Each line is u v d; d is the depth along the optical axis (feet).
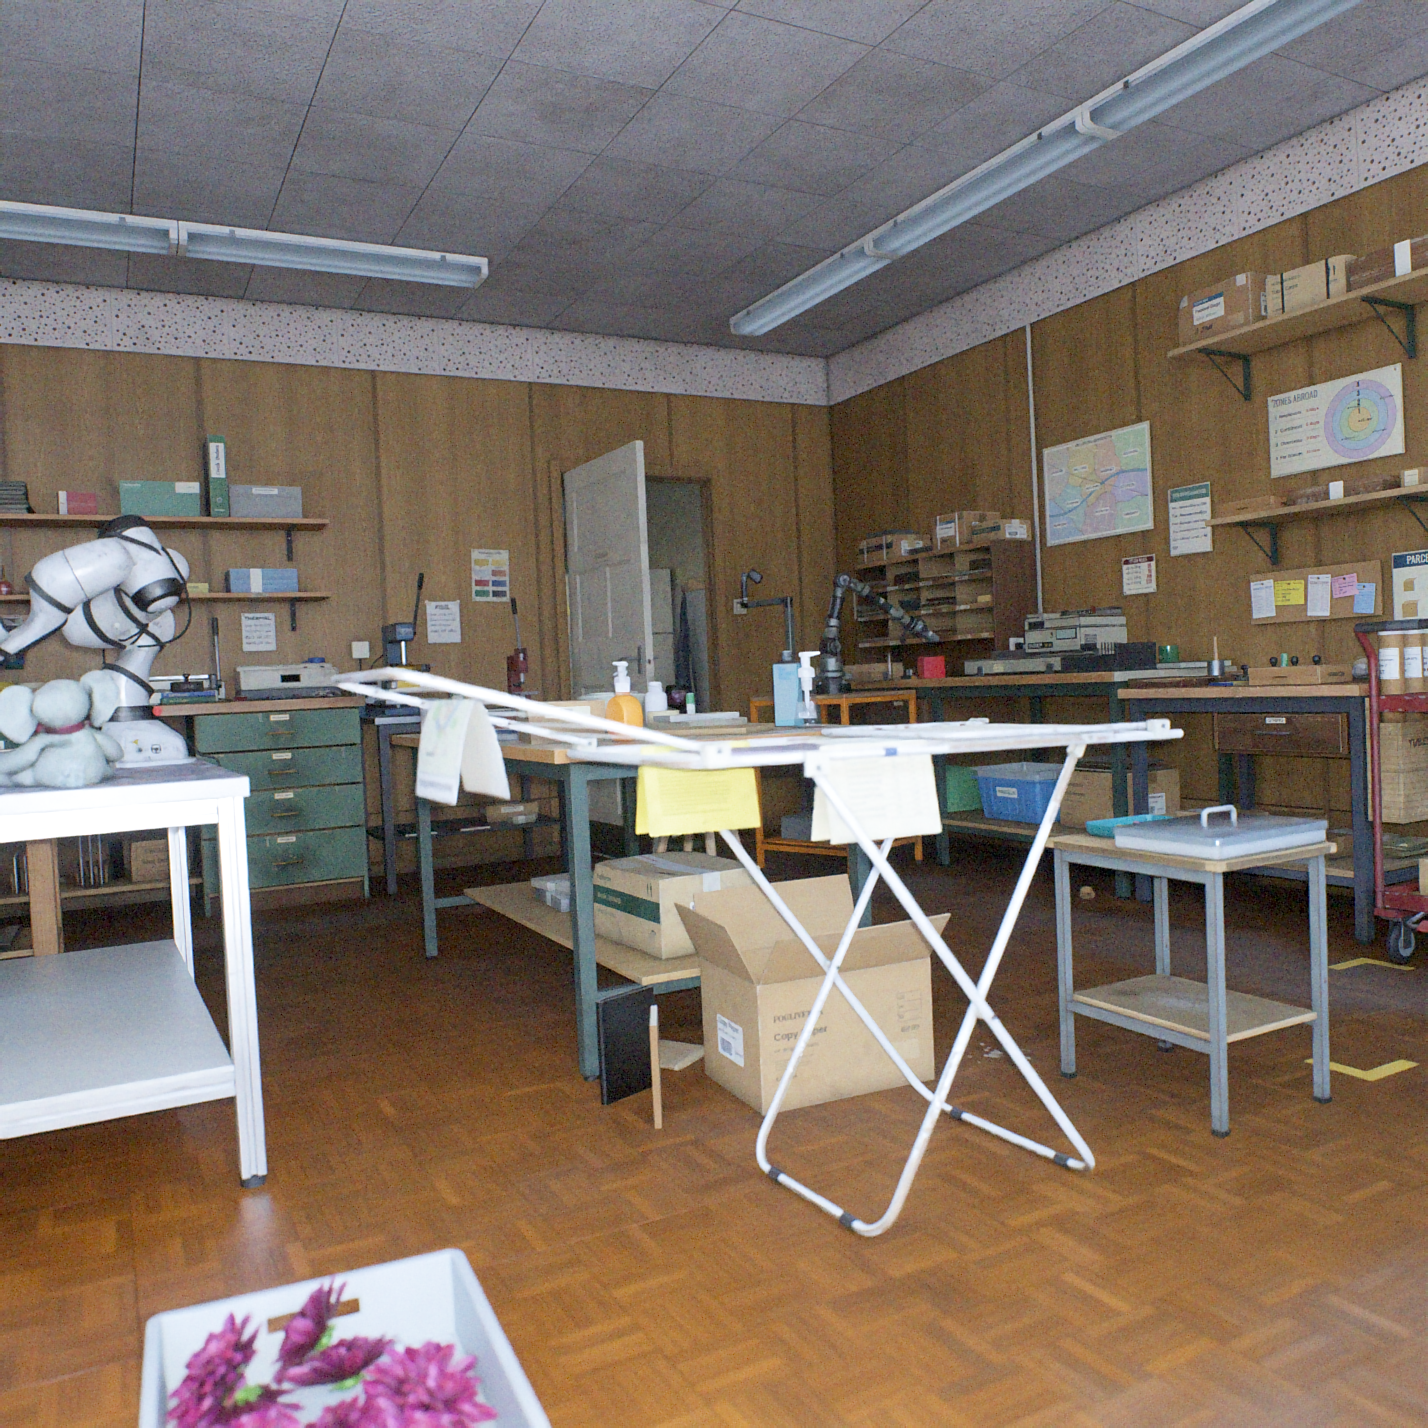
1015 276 18.421
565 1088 8.555
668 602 24.945
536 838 20.474
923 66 12.099
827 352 22.844
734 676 22.314
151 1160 7.478
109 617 8.633
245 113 12.371
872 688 18.851
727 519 22.239
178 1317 4.791
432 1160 7.321
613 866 10.236
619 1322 5.343
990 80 12.444
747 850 20.142
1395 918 10.652
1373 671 10.650
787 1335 5.173
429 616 19.579
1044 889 15.346
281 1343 4.754
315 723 16.629
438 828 18.203
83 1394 4.901
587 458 20.911
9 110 11.973
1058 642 15.857
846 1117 7.740
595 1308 5.475
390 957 13.108
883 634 21.464
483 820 18.932
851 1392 4.728
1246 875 15.034
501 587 20.158
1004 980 10.961
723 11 10.925
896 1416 4.556
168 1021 7.968
